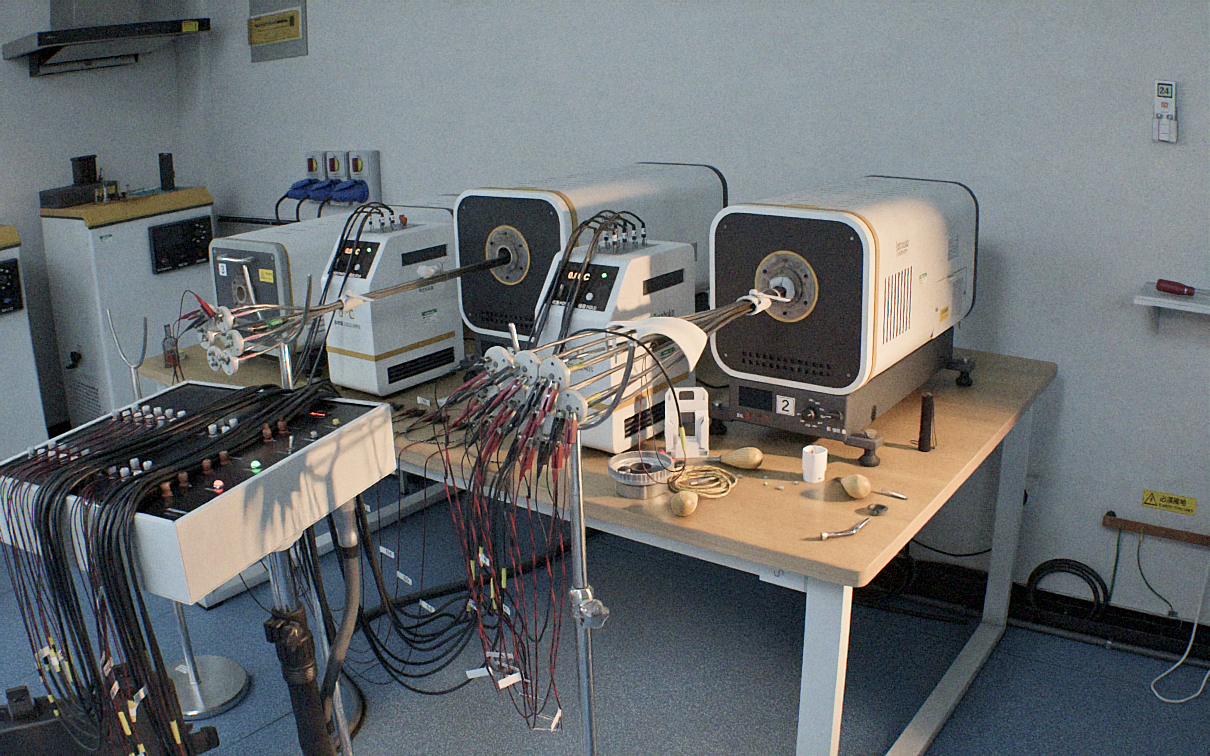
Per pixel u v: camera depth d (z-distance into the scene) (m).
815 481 1.834
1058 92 2.426
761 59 2.912
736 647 2.753
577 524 1.463
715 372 2.506
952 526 2.909
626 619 2.922
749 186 3.044
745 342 1.979
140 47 4.217
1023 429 2.519
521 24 3.395
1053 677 2.483
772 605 2.968
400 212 2.846
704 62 3.025
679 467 1.913
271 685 2.572
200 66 4.512
